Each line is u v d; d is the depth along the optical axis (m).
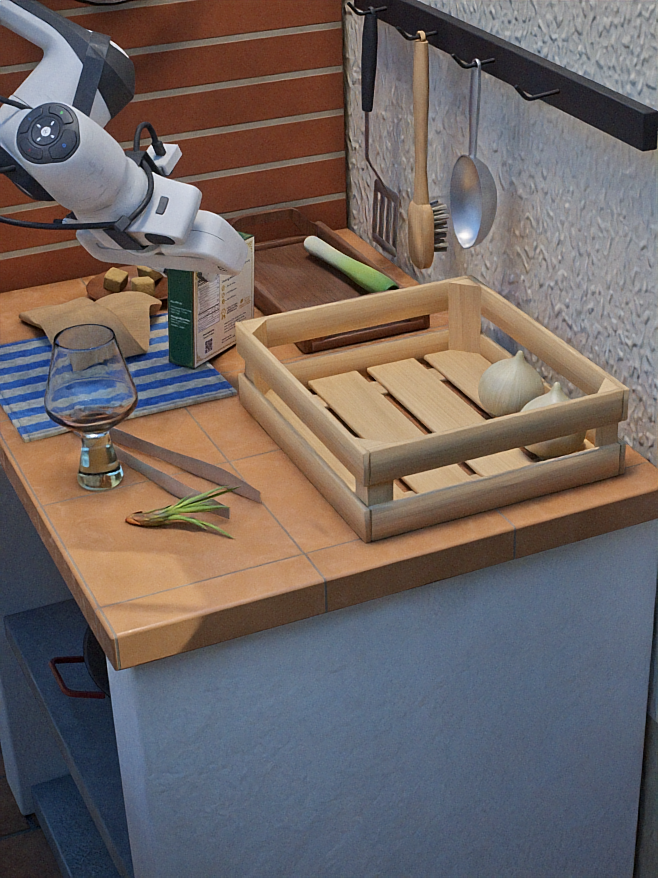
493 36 1.823
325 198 2.308
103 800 1.987
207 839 1.620
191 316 1.884
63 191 1.638
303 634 1.568
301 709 1.606
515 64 1.767
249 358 1.784
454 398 1.833
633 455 1.739
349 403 1.822
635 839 1.937
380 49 2.142
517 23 1.803
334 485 1.625
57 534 1.597
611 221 1.716
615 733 1.838
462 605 1.648
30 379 1.895
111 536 1.594
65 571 1.573
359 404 1.820
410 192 2.153
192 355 1.906
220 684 1.546
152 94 2.124
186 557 1.560
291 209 2.246
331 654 1.595
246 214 2.224
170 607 1.484
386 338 2.004
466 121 1.965
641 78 1.607
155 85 2.120
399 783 1.712
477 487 1.619
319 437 1.635
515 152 1.872
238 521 1.619
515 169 1.880
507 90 1.857
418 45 1.907
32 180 1.670
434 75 2.016
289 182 2.271
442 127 2.027
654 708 1.855
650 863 1.943
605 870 1.934
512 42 1.823
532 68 1.735
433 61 2.010
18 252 2.128
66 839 2.382
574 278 1.812
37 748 2.469
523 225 1.892
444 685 1.682
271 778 1.626
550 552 1.674
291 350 1.974
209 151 2.195
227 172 2.221
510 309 1.843
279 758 1.620
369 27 2.021
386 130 2.179
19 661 2.285
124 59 1.711
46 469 1.713
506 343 1.996
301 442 1.689
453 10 1.933
